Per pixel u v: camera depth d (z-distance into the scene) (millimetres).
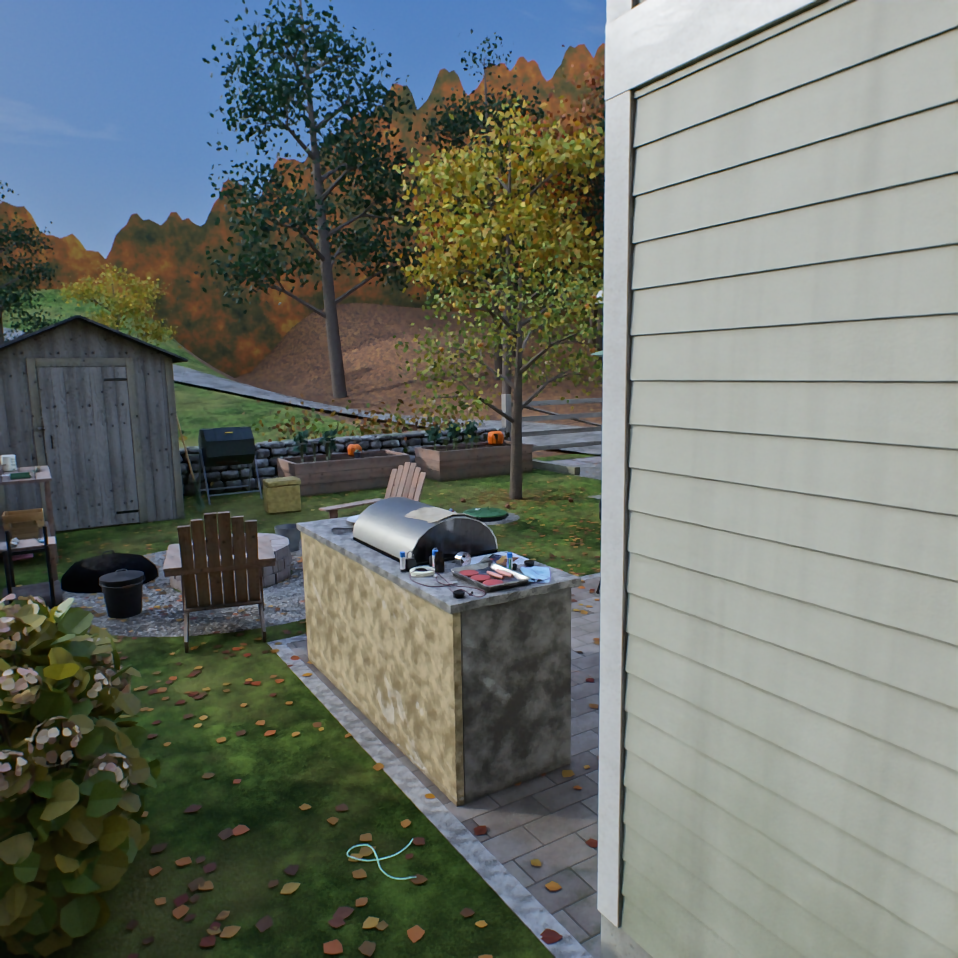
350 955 2295
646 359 1825
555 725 3298
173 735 3717
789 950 1628
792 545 1524
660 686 1890
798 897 1589
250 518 9264
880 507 1357
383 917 2453
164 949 2332
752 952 1714
